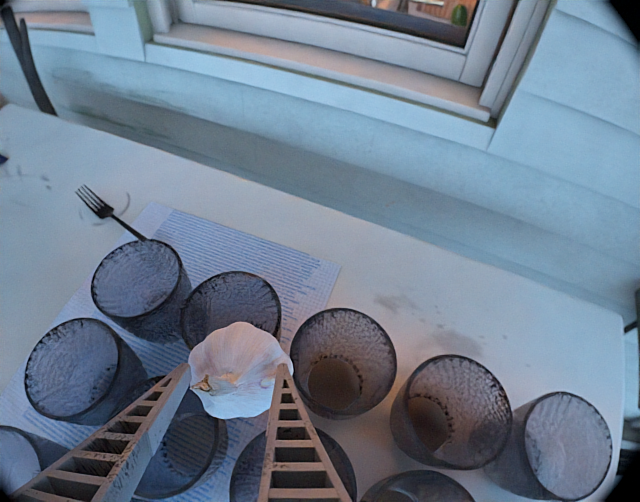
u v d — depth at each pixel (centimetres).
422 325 39.0
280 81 61.0
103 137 58.0
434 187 63.8
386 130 59.9
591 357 36.6
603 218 52.9
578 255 61.0
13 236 45.1
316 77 58.8
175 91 73.6
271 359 18.1
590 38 35.7
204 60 64.4
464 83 56.5
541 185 54.3
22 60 67.0
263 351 17.9
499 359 36.7
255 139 75.5
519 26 41.8
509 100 47.9
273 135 71.2
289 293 40.9
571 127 45.2
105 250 44.1
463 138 54.1
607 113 40.6
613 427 31.8
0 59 91.6
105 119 92.7
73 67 81.2
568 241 60.1
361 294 41.1
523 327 38.9
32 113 63.2
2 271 41.7
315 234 46.3
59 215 47.5
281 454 11.8
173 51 65.8
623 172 45.5
